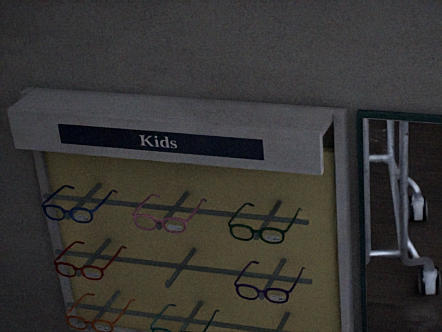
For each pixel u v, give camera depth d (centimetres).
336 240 224.3
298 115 207.4
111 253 245.7
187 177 227.4
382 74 203.2
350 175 217.5
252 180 222.6
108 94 223.1
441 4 192.2
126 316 255.1
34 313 267.7
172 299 247.6
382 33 198.7
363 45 201.2
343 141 209.6
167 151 212.4
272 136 203.0
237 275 237.7
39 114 217.3
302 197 221.1
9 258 260.0
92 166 233.7
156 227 237.4
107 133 214.5
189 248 237.8
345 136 210.2
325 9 199.6
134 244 242.1
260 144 204.8
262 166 207.4
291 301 237.0
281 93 212.1
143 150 214.1
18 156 241.7
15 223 253.1
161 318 251.9
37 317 268.2
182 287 244.7
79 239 246.4
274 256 231.7
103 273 229.7
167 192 231.2
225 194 226.7
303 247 228.0
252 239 231.0
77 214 242.5
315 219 223.1
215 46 211.0
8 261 260.7
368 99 206.9
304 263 230.2
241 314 243.6
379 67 202.6
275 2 201.9
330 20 200.5
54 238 247.0
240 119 207.4
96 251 246.8
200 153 210.2
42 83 228.7
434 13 193.5
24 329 272.0
